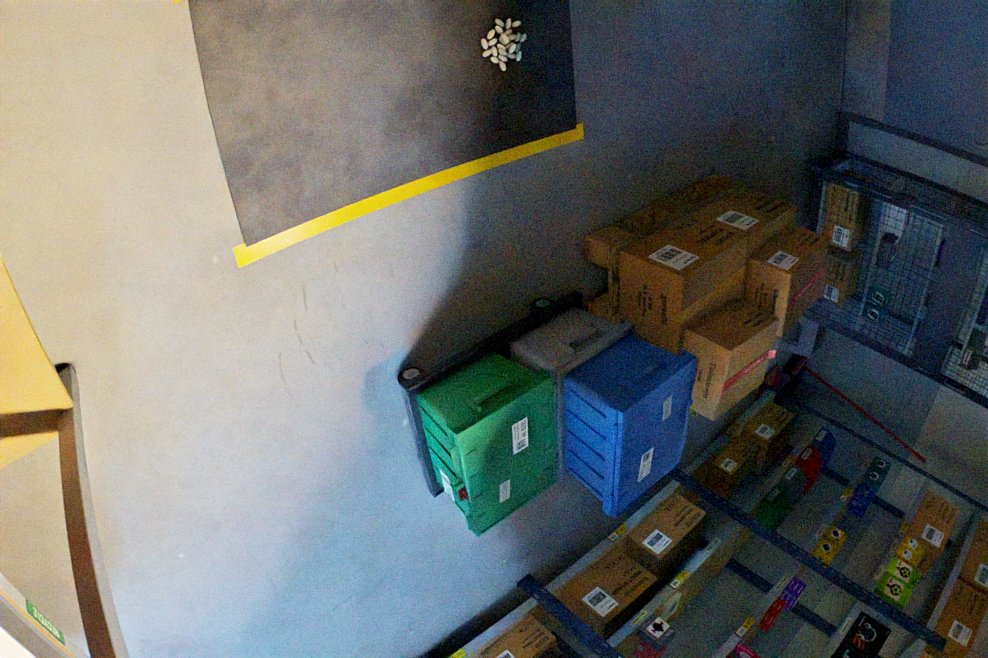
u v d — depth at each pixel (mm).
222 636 1508
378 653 2071
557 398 1516
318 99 1131
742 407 3539
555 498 2418
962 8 2003
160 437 1177
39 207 819
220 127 1016
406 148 1324
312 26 1046
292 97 1091
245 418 1321
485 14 1295
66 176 838
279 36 1011
